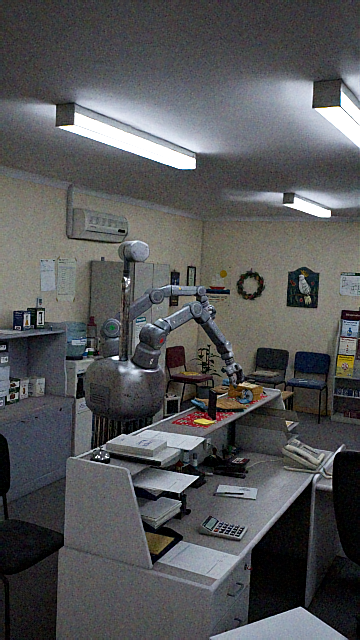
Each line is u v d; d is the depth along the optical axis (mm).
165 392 8289
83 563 2395
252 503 3001
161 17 1959
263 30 2027
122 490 2323
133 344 6344
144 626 2289
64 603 2444
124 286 3359
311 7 1837
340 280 8162
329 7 1831
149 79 2607
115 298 6378
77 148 4218
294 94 2728
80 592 2407
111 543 2356
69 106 3049
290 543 4073
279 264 8510
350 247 8088
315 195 6107
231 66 2395
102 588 2362
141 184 5883
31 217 5602
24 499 4873
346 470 2721
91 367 3378
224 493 3079
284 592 3628
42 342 5570
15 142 4107
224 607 2326
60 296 6068
